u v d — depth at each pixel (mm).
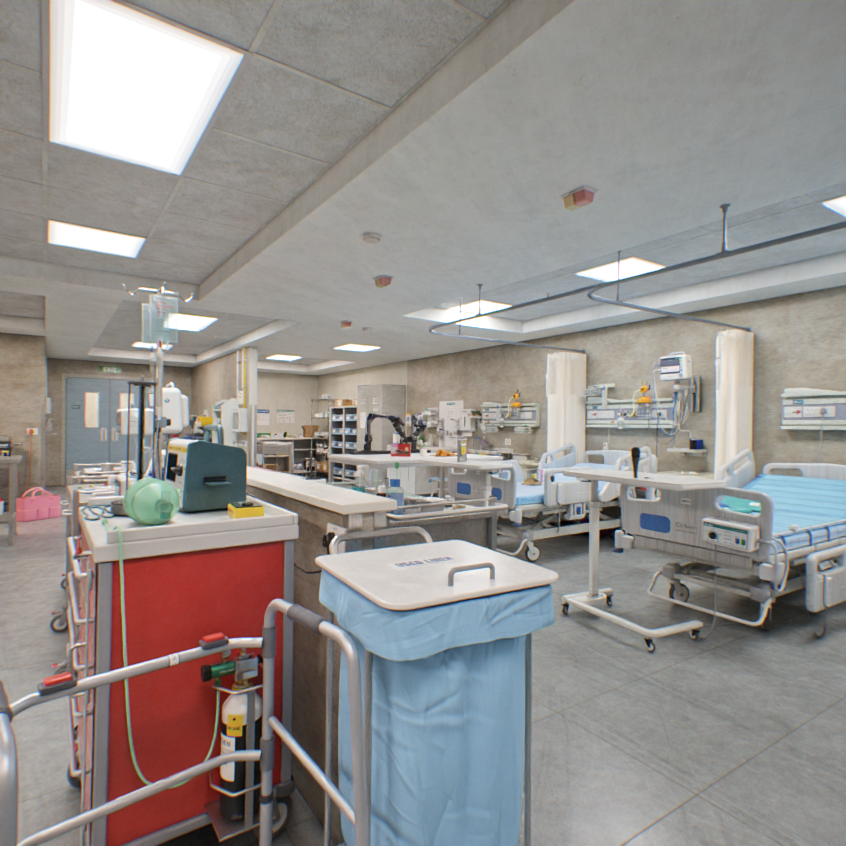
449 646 1087
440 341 7662
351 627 1179
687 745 2131
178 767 1443
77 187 3140
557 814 1744
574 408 6515
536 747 2096
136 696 1385
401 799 1117
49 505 6956
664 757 2051
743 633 3289
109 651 1344
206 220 3603
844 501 3949
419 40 1908
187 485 1758
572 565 4808
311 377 13182
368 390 10147
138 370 11091
